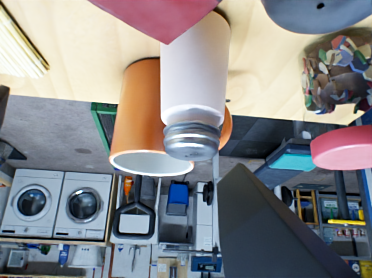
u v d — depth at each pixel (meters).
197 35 0.214
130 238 1.007
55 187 3.913
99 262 3.857
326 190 4.522
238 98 0.355
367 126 0.211
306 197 4.471
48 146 3.146
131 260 4.238
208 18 0.220
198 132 0.194
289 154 1.722
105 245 3.670
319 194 4.482
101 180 4.021
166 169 0.320
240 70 0.303
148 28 0.178
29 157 3.529
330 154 0.226
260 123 2.423
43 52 0.288
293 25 0.094
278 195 2.825
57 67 0.310
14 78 0.333
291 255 0.056
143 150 0.250
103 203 3.887
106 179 4.034
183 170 0.306
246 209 0.068
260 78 0.315
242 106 0.373
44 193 3.829
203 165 3.569
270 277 0.059
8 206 3.758
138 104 0.268
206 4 0.160
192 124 0.197
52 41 0.273
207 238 3.994
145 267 4.227
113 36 0.264
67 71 0.316
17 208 3.725
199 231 4.015
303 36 0.255
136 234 1.013
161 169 0.321
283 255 0.057
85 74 0.320
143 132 0.256
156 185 4.632
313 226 4.317
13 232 3.653
